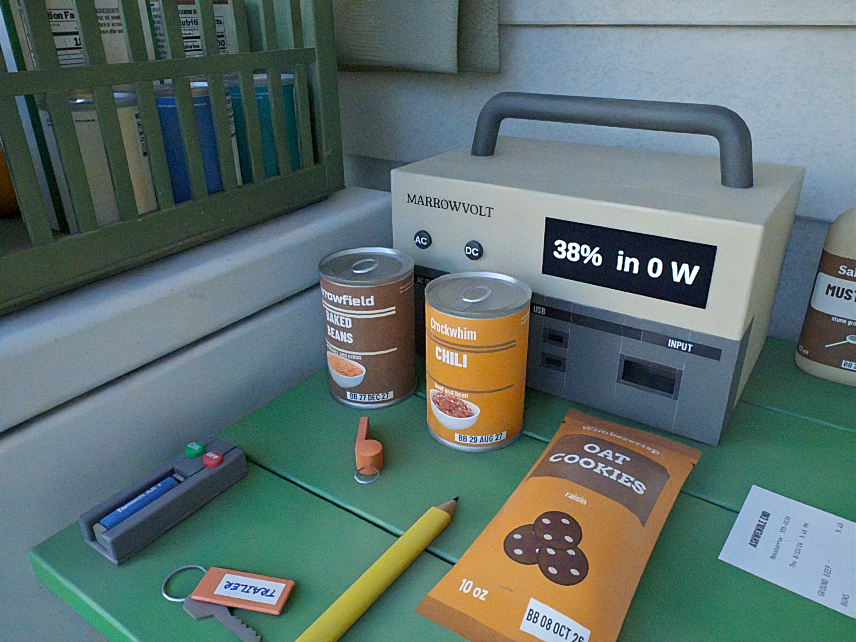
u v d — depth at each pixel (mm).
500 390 455
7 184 592
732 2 578
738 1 575
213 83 537
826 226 609
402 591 362
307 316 641
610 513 363
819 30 558
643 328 468
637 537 359
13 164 421
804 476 445
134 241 505
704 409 464
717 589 361
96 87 456
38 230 444
